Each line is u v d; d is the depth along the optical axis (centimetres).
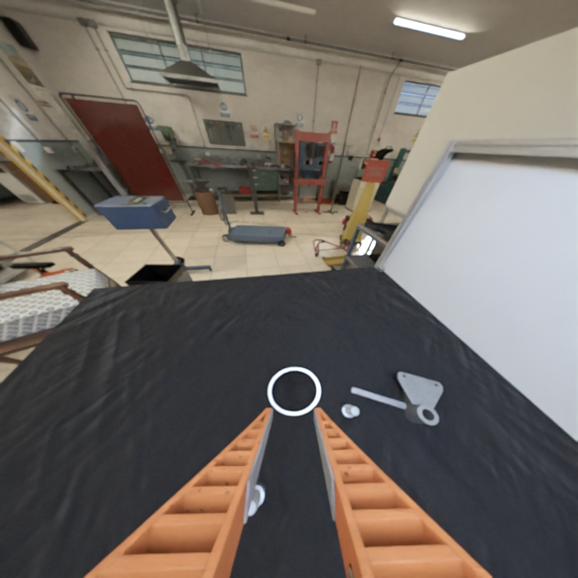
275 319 62.3
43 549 25.8
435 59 336.3
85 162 324.4
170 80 302.7
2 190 341.5
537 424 41.6
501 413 43.0
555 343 39.8
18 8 241.4
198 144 392.9
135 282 126.2
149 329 56.2
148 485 31.1
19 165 237.7
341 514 5.5
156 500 29.9
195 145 393.4
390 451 36.4
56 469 32.0
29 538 26.5
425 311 69.6
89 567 25.0
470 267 53.2
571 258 35.6
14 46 247.3
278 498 30.8
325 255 257.0
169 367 47.3
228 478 6.8
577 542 28.9
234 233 261.9
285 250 262.4
